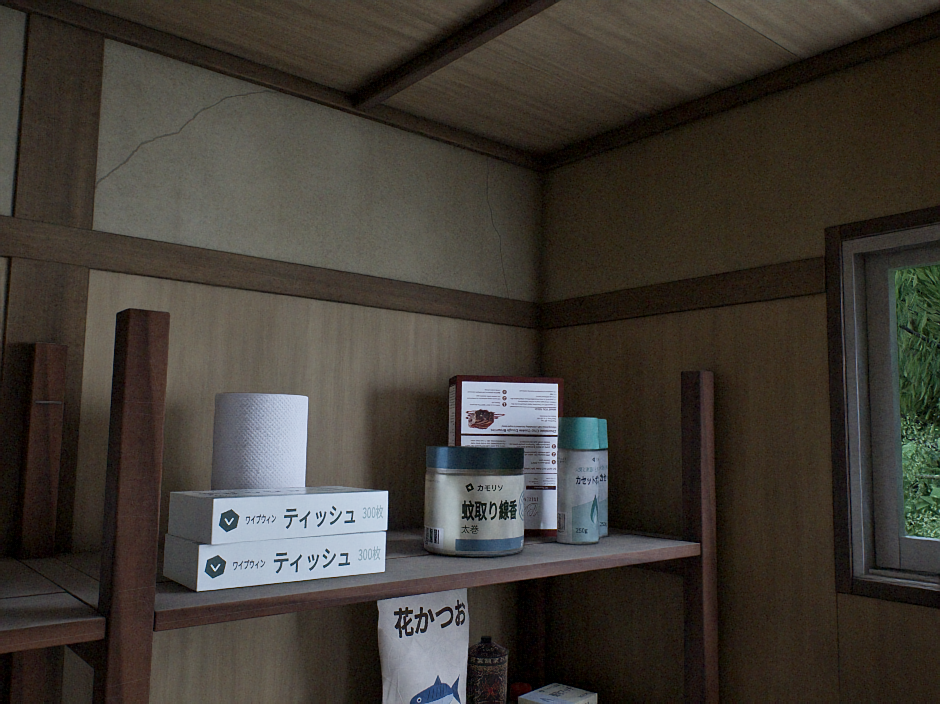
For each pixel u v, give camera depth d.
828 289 1.285
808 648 1.269
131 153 1.244
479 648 1.463
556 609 1.692
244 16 1.223
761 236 1.389
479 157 1.712
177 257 1.272
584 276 1.705
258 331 1.359
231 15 1.221
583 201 1.724
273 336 1.376
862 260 1.285
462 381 1.407
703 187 1.489
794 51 1.307
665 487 1.503
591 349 1.673
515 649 1.679
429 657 1.333
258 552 0.918
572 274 1.733
